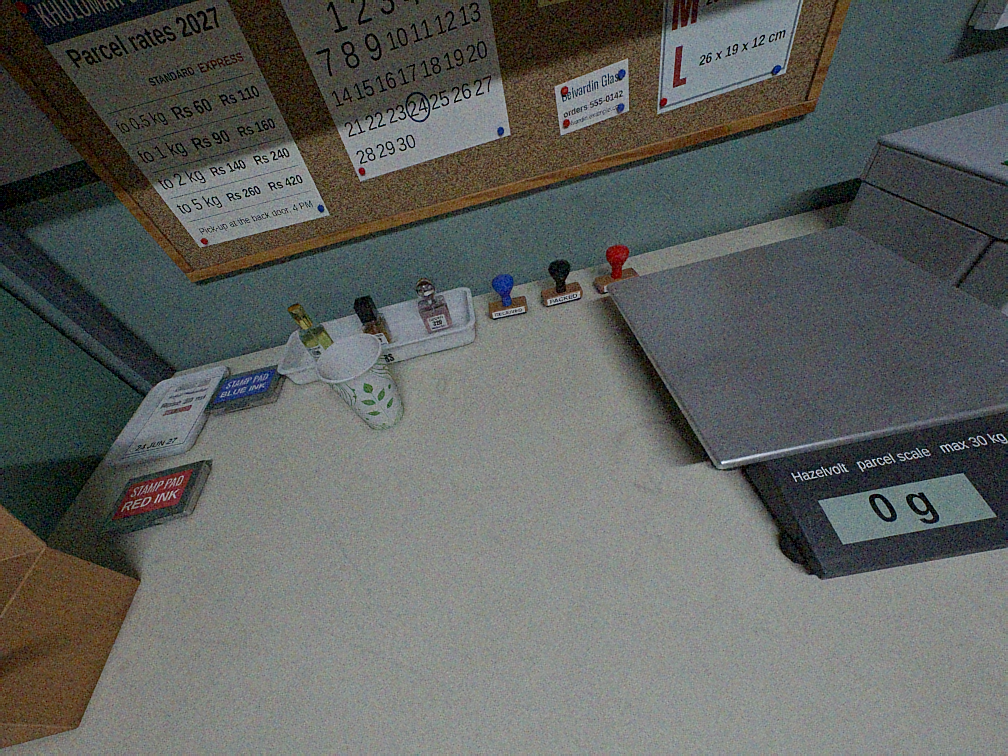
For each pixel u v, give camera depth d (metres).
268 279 0.624
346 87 0.454
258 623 0.370
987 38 0.494
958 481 0.291
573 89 0.478
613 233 0.629
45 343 0.606
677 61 0.469
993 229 0.383
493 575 0.352
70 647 0.353
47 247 0.556
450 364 0.561
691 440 0.399
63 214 0.528
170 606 0.402
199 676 0.350
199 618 0.386
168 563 0.438
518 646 0.312
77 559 0.378
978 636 0.258
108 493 0.537
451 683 0.305
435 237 0.603
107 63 0.419
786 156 0.571
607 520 0.363
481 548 0.371
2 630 0.314
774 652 0.275
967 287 0.414
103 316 0.609
